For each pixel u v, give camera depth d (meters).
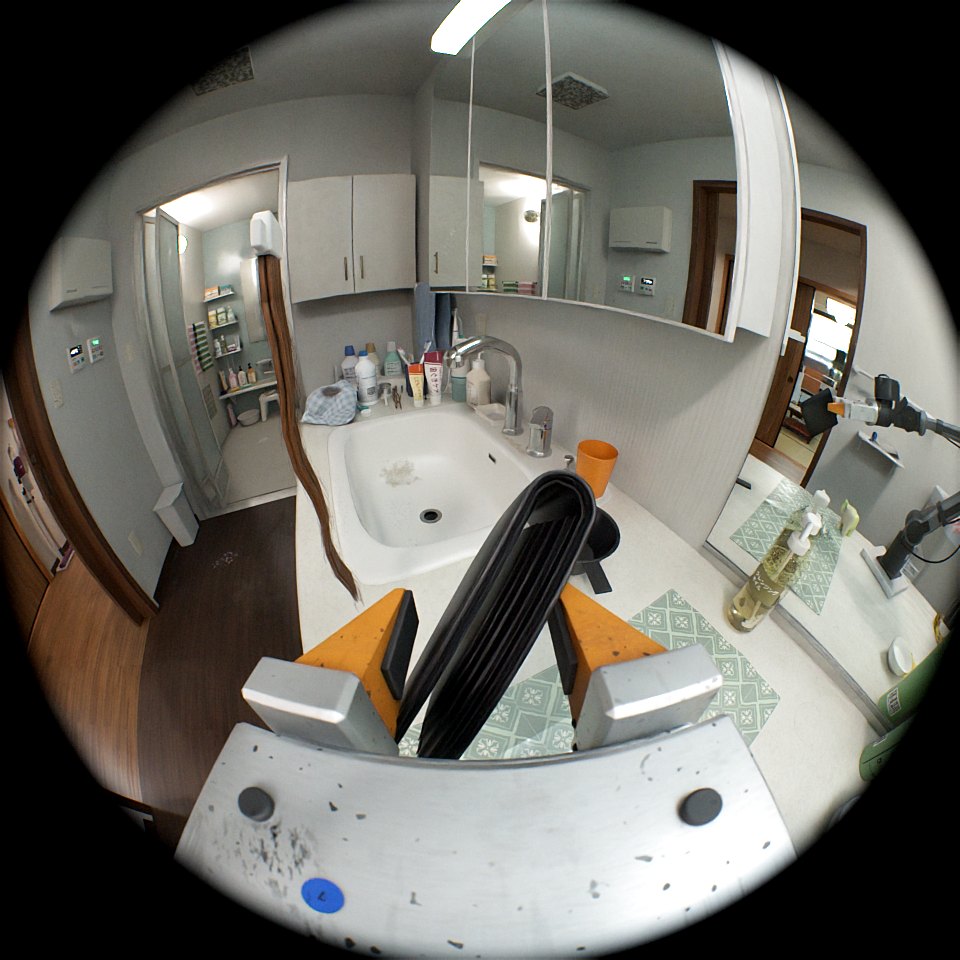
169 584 1.072
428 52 0.449
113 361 0.775
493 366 0.919
